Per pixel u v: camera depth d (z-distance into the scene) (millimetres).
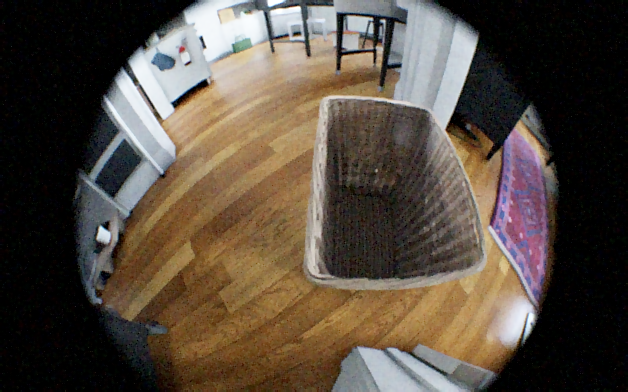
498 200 526
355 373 256
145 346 245
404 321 417
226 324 446
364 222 548
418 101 464
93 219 429
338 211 582
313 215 187
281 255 536
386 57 676
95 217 444
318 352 403
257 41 2469
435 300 427
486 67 296
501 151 679
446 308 407
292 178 651
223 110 970
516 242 429
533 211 464
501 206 512
